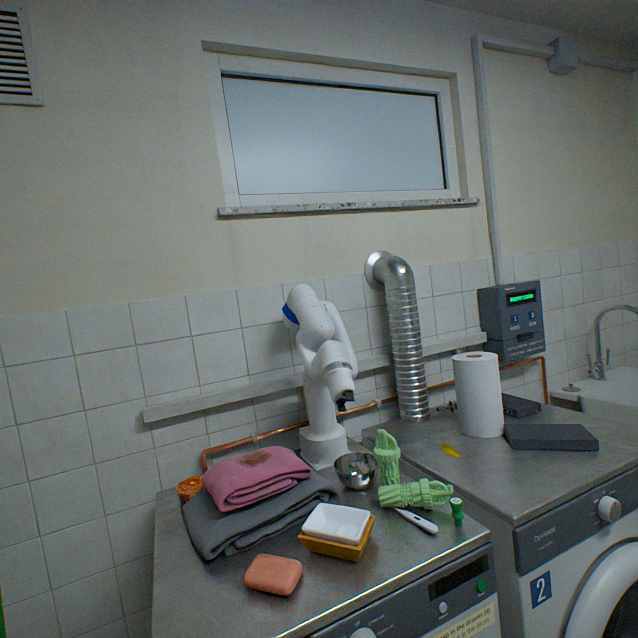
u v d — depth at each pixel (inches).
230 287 43.47
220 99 44.01
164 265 40.65
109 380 38.64
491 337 56.49
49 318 36.48
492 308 55.48
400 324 46.46
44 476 36.66
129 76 38.86
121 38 38.49
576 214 66.99
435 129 57.57
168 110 40.40
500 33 58.76
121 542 39.48
